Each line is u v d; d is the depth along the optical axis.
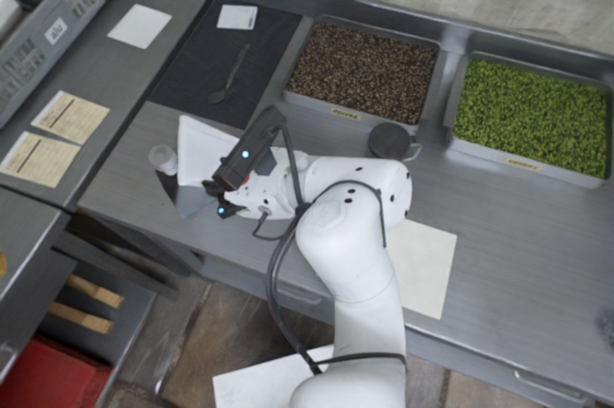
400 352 0.332
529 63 0.871
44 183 0.779
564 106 0.825
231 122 0.838
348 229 0.319
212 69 0.906
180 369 1.428
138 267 1.600
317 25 0.938
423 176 0.774
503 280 0.681
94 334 1.278
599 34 0.786
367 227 0.328
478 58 0.878
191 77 0.896
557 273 0.685
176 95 0.873
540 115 0.813
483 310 0.659
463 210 0.740
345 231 0.317
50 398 1.185
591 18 0.764
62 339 1.272
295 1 0.949
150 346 1.465
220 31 0.960
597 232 0.717
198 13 0.998
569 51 0.812
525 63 0.848
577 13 0.765
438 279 0.683
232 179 0.419
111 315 1.304
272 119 0.461
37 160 0.803
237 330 1.485
